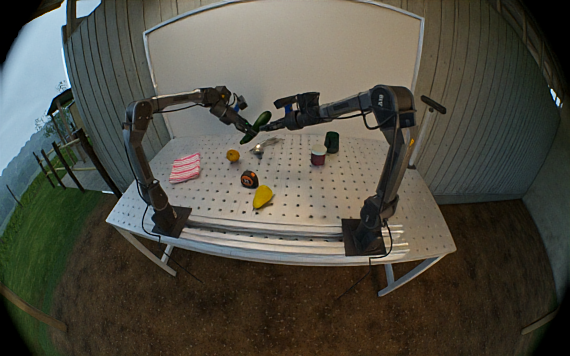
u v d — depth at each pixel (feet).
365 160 2.880
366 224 1.398
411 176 2.546
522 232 2.805
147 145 4.209
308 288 3.651
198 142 3.570
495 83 1.723
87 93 2.722
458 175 4.087
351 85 2.745
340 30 2.079
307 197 2.313
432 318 2.469
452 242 1.567
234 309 3.286
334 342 2.647
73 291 2.361
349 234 1.710
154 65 2.561
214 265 4.095
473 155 3.433
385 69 2.397
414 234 1.767
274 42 2.363
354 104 1.174
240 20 2.079
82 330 1.531
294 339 2.780
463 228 4.152
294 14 1.977
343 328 2.863
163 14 1.867
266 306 3.363
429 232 1.748
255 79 2.864
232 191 2.438
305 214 2.114
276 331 2.928
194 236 1.757
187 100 1.585
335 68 2.576
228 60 2.614
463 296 2.526
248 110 3.314
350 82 2.709
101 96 2.906
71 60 1.683
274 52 2.491
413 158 2.595
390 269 3.119
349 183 2.476
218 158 3.056
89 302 2.405
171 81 2.862
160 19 1.921
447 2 1.035
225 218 1.941
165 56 2.455
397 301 3.086
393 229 1.718
